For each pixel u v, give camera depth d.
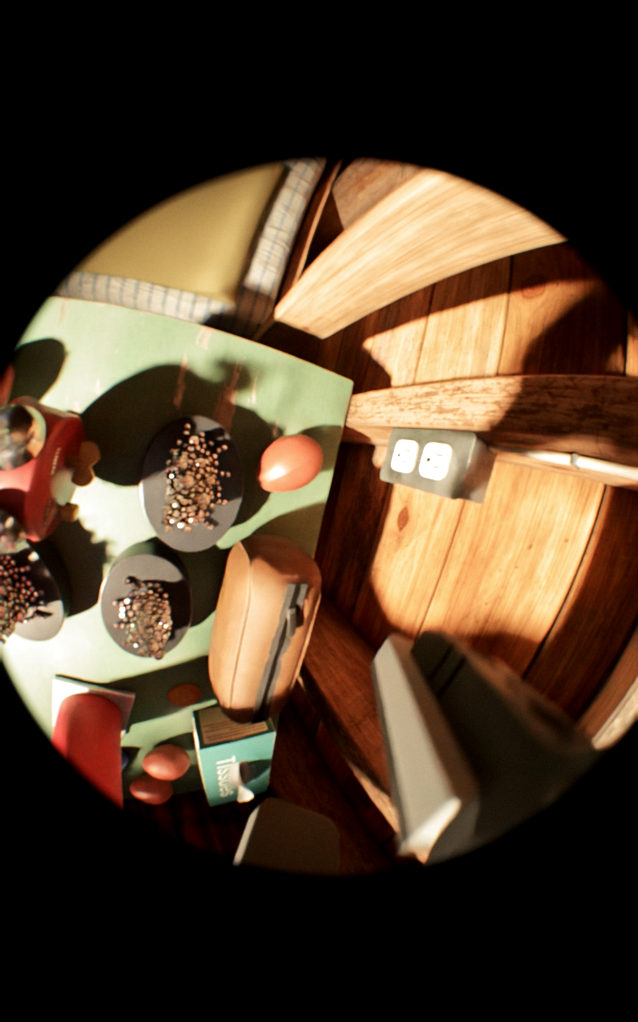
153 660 0.296
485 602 0.311
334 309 0.317
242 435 0.281
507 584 0.290
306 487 0.340
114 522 0.237
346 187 0.513
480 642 0.308
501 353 0.308
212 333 0.232
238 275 0.476
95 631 0.249
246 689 0.244
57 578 0.196
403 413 0.256
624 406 0.103
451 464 0.212
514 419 0.163
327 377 0.309
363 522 0.536
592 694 0.187
